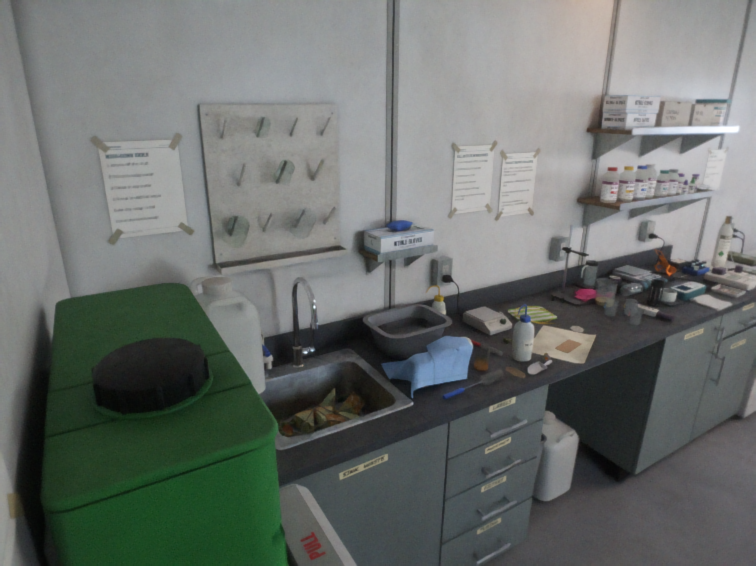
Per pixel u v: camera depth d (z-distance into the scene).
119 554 0.425
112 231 1.451
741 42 2.824
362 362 1.813
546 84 2.151
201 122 1.479
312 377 1.779
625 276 2.682
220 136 1.518
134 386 0.489
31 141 1.120
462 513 1.738
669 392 2.304
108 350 0.633
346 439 1.395
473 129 2.020
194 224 1.569
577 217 2.519
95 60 1.310
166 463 0.431
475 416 1.615
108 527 0.413
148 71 1.381
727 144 3.069
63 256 1.407
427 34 1.789
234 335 1.282
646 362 2.226
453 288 2.222
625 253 2.833
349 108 1.721
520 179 2.232
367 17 1.657
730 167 3.170
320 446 1.366
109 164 1.397
